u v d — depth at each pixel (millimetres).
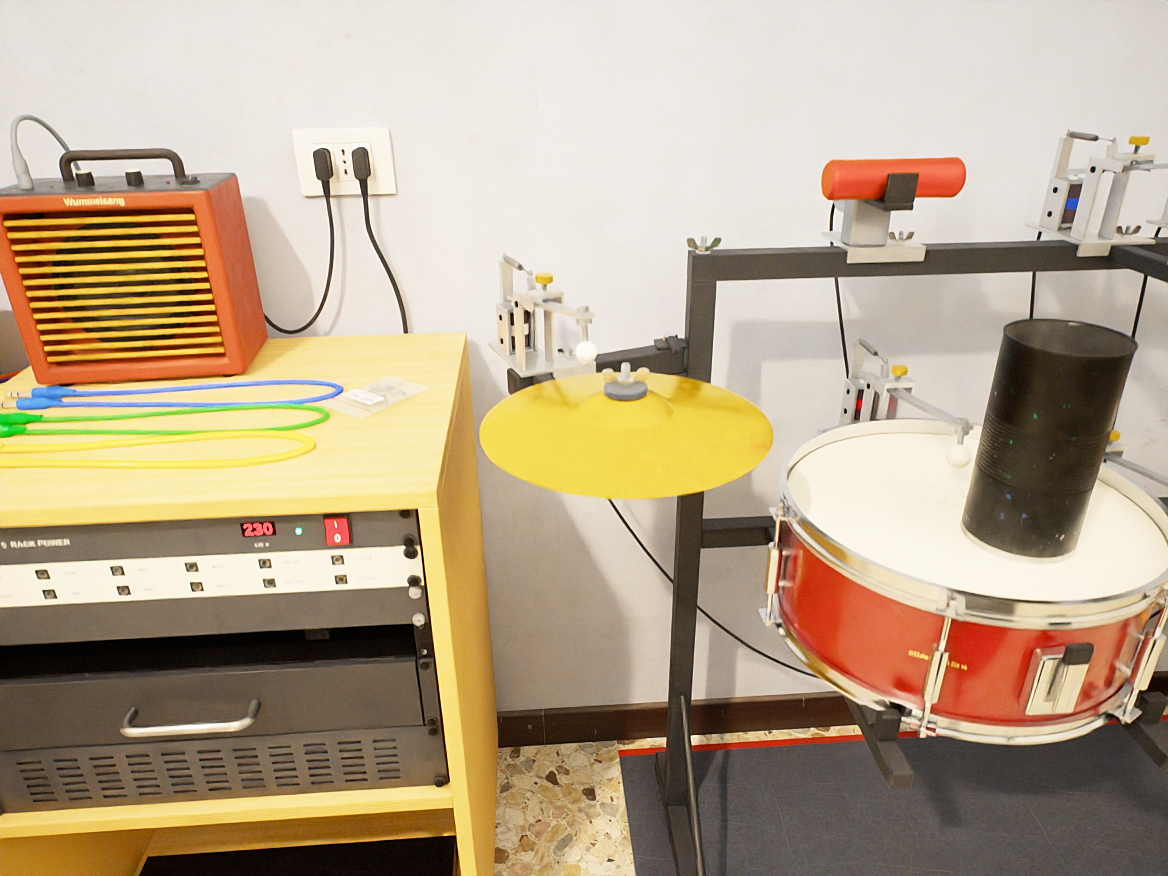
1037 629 675
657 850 1256
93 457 770
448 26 956
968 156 1066
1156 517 794
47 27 927
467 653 924
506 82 987
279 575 755
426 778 882
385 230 1053
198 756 845
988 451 732
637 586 1332
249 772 862
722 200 1068
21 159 850
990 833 1277
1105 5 998
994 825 1290
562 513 1260
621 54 983
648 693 1436
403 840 1155
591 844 1274
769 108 1022
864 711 759
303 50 956
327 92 978
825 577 770
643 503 1263
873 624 737
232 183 945
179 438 797
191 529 727
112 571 740
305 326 1066
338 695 822
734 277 914
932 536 778
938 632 701
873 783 1366
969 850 1250
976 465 756
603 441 653
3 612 751
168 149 916
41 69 945
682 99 1010
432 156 1018
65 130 975
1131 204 1110
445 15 951
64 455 775
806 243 1101
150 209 901
